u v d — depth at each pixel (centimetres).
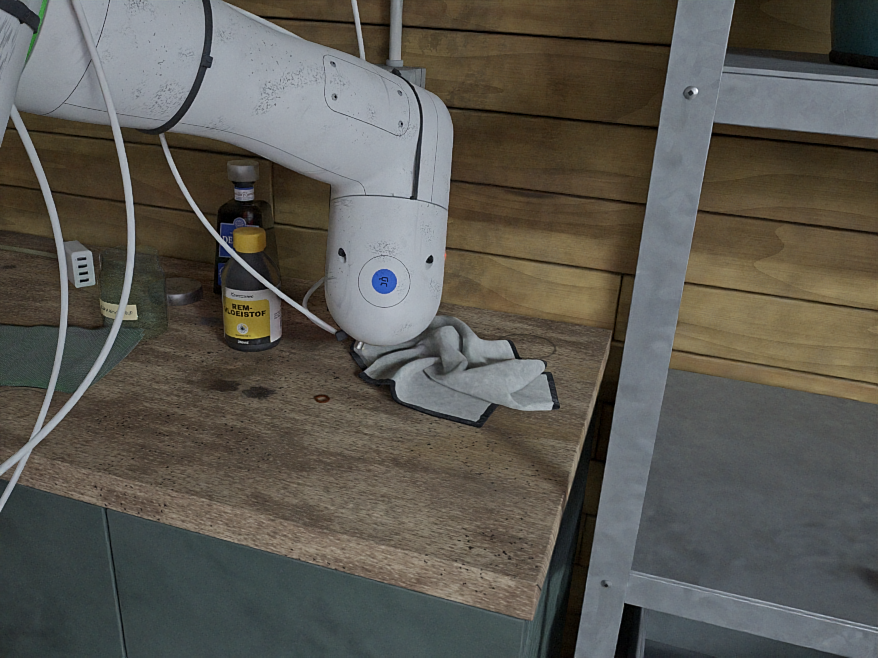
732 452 82.9
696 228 96.8
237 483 65.9
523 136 99.1
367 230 63.7
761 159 91.7
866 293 93.5
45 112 45.4
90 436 71.3
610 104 94.6
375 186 63.7
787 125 49.2
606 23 91.6
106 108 46.3
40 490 69.5
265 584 64.9
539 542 60.9
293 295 107.6
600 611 66.6
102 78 42.2
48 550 72.0
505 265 106.1
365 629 63.3
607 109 94.9
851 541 69.6
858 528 71.4
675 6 88.8
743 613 62.8
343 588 62.4
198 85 48.4
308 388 82.5
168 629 70.8
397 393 80.5
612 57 92.6
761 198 93.2
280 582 64.3
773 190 92.5
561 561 85.9
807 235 93.2
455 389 82.4
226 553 65.0
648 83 92.5
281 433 73.8
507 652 59.7
